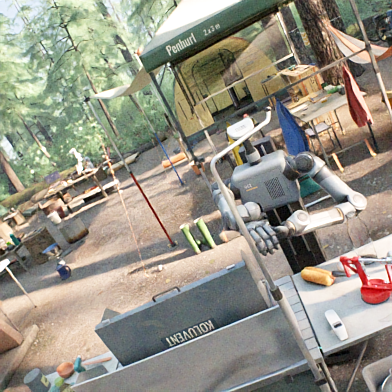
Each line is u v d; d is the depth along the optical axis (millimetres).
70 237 6789
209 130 9725
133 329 1228
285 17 11232
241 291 1179
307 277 1548
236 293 1181
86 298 4456
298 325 1386
